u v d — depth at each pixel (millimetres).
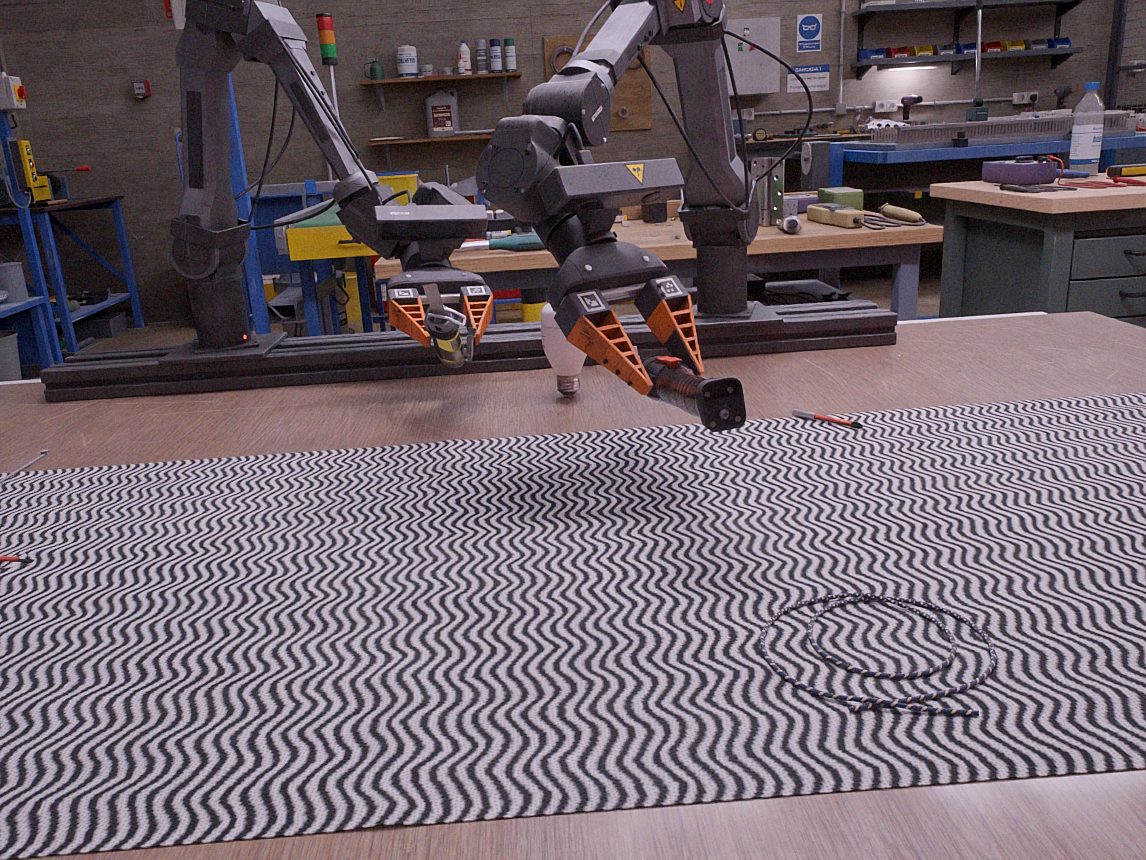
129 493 815
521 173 721
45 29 5350
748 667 501
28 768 453
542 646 534
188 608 603
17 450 959
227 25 1016
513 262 1754
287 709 488
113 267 5652
